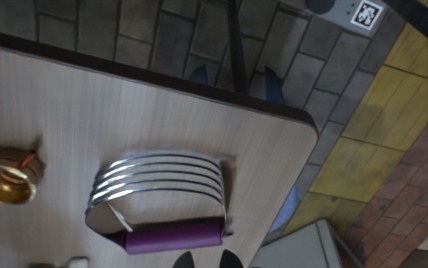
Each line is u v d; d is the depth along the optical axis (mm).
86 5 983
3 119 334
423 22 659
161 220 436
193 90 336
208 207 428
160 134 357
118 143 360
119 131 351
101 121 343
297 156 388
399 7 742
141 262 486
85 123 343
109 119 342
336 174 1454
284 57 1119
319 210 1579
